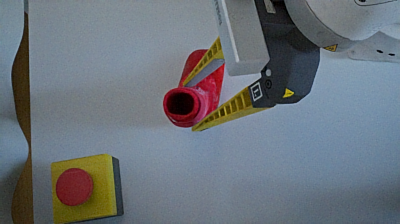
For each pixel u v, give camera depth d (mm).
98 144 635
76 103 659
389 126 614
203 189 602
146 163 620
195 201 597
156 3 708
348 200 583
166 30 690
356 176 593
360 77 641
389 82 636
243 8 367
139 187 609
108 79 669
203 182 606
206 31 685
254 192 596
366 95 632
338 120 622
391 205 577
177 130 634
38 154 635
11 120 635
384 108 623
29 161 873
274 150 614
